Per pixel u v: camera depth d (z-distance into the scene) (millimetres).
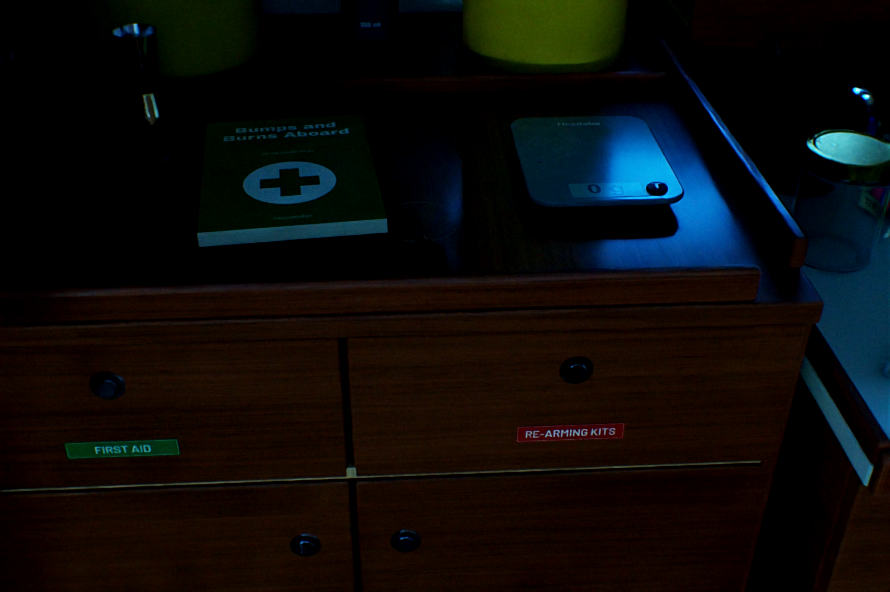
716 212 826
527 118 940
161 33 1001
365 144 902
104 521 807
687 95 988
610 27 1057
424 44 1160
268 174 851
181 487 794
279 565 847
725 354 751
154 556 832
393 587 871
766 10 1082
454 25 1217
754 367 760
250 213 794
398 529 832
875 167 854
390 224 806
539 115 991
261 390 743
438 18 1239
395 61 1114
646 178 838
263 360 728
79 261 756
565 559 865
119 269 747
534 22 1029
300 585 863
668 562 875
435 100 1021
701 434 794
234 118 981
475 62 1097
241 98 1018
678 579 888
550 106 1010
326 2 1261
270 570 850
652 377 759
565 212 825
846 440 739
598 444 793
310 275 742
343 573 858
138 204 832
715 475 820
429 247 729
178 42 1011
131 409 745
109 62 1024
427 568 861
